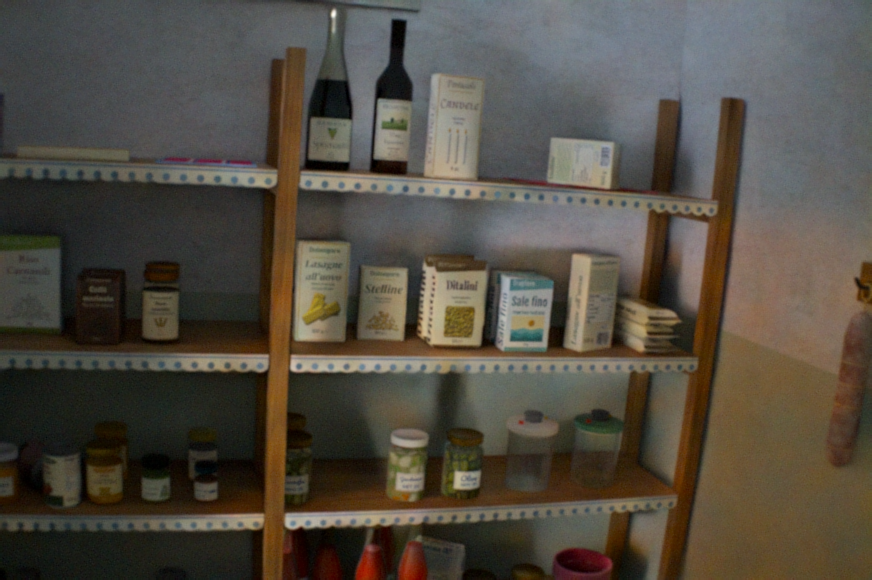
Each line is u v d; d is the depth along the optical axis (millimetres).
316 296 1726
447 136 1663
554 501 1839
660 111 2034
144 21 1708
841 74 1502
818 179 1571
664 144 2027
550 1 1924
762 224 1740
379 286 1774
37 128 1692
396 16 1842
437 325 1749
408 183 1616
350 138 1655
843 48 1494
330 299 1734
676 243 2063
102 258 1778
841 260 1509
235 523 1655
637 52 2004
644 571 2151
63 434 1825
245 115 1801
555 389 2116
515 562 2184
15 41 1646
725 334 1861
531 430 1838
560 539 2206
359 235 1915
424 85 1888
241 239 1849
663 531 2074
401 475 1766
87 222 1756
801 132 1618
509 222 2001
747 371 1779
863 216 1454
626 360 1811
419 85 1885
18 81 1663
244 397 1917
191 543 1949
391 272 1774
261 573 1969
